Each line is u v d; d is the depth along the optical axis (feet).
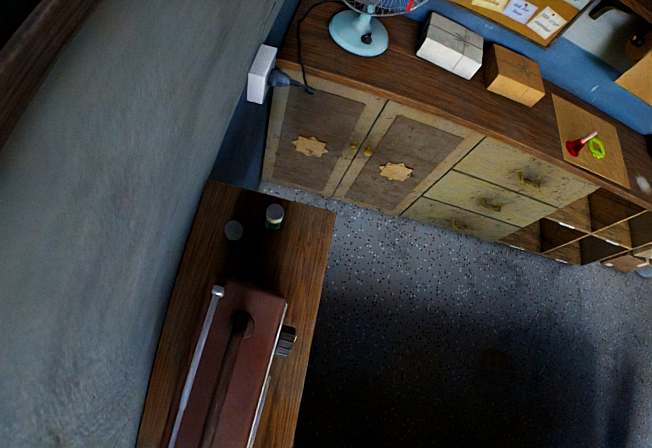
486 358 5.650
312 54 3.115
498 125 3.457
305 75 3.205
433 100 3.313
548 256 6.322
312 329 1.715
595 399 5.971
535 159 3.709
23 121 0.414
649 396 6.378
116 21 0.568
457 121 3.378
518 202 4.629
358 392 4.966
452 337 5.617
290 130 4.040
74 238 0.646
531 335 6.025
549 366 5.924
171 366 1.484
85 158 0.619
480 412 5.319
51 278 0.582
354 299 5.407
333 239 5.627
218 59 1.351
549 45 3.532
